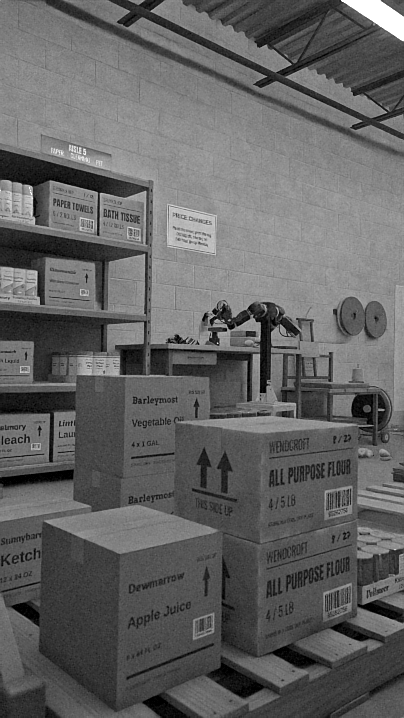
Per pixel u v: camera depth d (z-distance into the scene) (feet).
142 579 3.762
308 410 20.832
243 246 18.787
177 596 3.945
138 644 3.745
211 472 4.740
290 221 20.203
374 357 23.377
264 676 4.086
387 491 10.358
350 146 22.326
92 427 6.303
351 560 5.050
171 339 14.806
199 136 17.616
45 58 14.506
